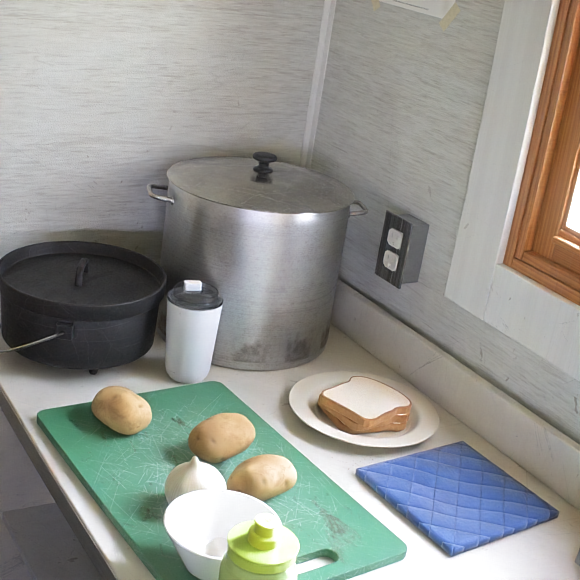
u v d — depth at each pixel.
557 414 1.348
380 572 1.098
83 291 1.420
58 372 1.434
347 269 1.761
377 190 1.664
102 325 1.370
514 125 1.351
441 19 1.482
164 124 1.654
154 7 1.554
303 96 1.780
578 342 1.285
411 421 1.439
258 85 1.720
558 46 1.284
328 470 1.292
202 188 1.471
